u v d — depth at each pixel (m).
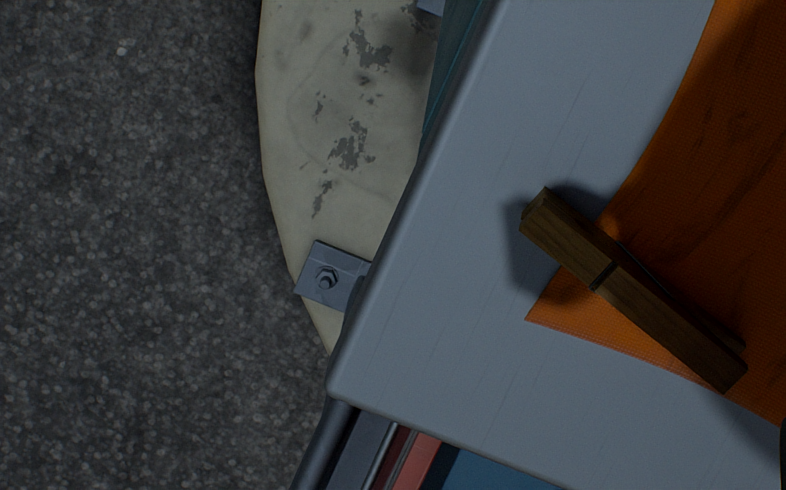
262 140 1.392
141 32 1.510
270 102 1.371
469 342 0.561
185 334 1.610
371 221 1.397
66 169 1.560
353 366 0.567
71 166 1.559
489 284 0.553
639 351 0.556
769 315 0.549
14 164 1.562
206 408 1.635
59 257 1.591
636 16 0.520
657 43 0.522
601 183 0.539
